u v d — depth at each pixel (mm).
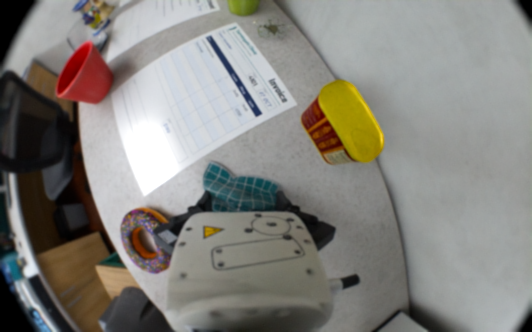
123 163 199
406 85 162
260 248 92
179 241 92
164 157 212
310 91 255
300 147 247
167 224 129
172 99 217
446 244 171
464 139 112
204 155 223
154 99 212
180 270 68
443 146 147
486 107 69
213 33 232
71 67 105
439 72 108
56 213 520
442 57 94
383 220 268
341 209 254
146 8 204
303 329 57
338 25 198
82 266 449
